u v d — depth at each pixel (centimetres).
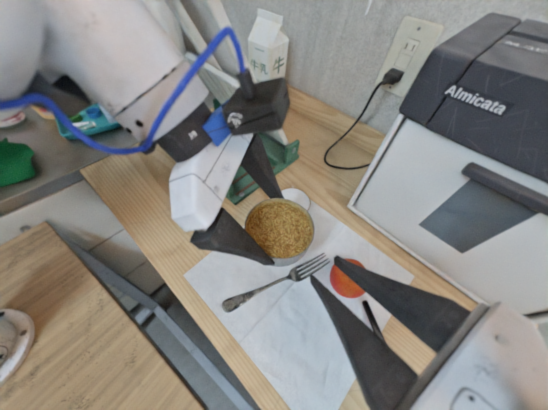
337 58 54.3
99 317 40.2
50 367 36.3
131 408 33.8
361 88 54.3
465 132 27.2
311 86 63.4
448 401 14.6
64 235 54.2
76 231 61.8
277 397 31.1
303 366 33.1
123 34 14.8
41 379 35.5
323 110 63.4
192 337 107.7
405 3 41.3
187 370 100.6
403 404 15.8
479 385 14.9
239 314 36.6
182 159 20.8
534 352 15.7
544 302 32.2
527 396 14.3
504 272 33.5
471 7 36.6
